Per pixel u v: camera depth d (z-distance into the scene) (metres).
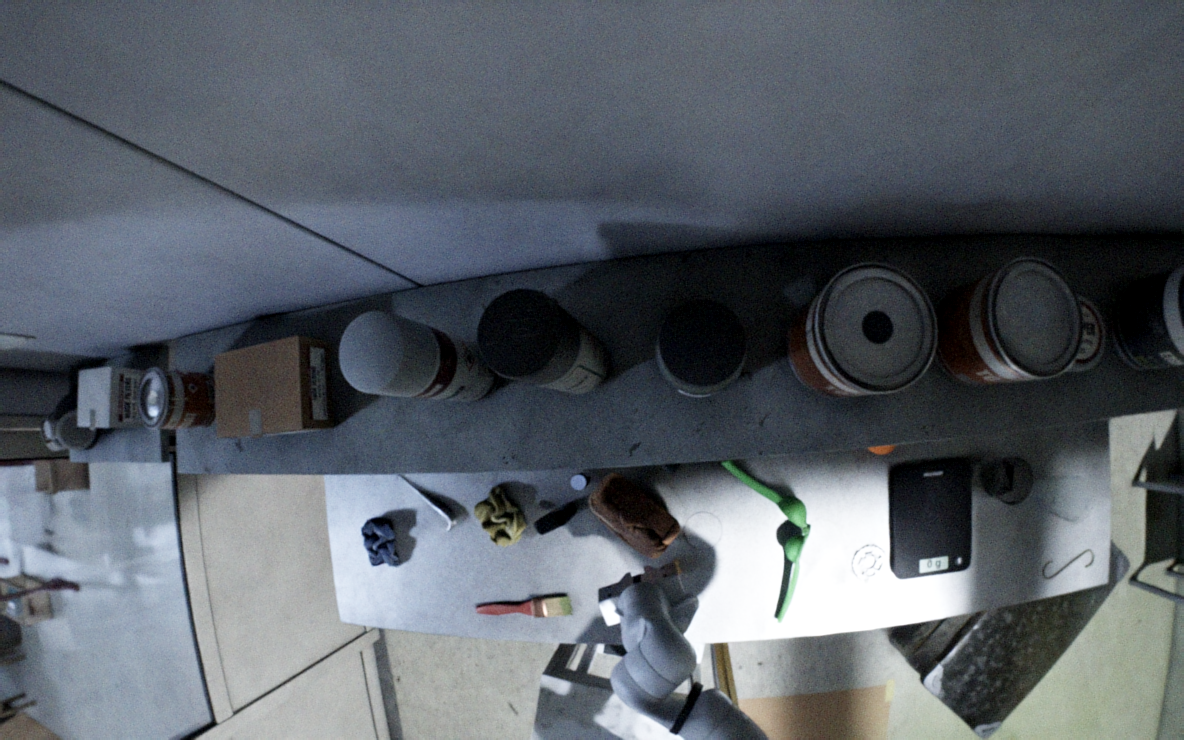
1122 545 1.383
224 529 1.278
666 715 0.477
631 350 0.511
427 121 0.249
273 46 0.168
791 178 0.342
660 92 0.239
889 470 0.827
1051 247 0.422
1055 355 0.324
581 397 0.518
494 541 0.939
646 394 0.505
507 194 0.353
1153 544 1.344
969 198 0.356
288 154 0.255
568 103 0.246
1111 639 1.358
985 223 0.410
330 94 0.210
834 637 1.629
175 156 0.226
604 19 0.183
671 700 0.512
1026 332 0.330
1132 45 0.146
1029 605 1.185
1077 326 0.316
